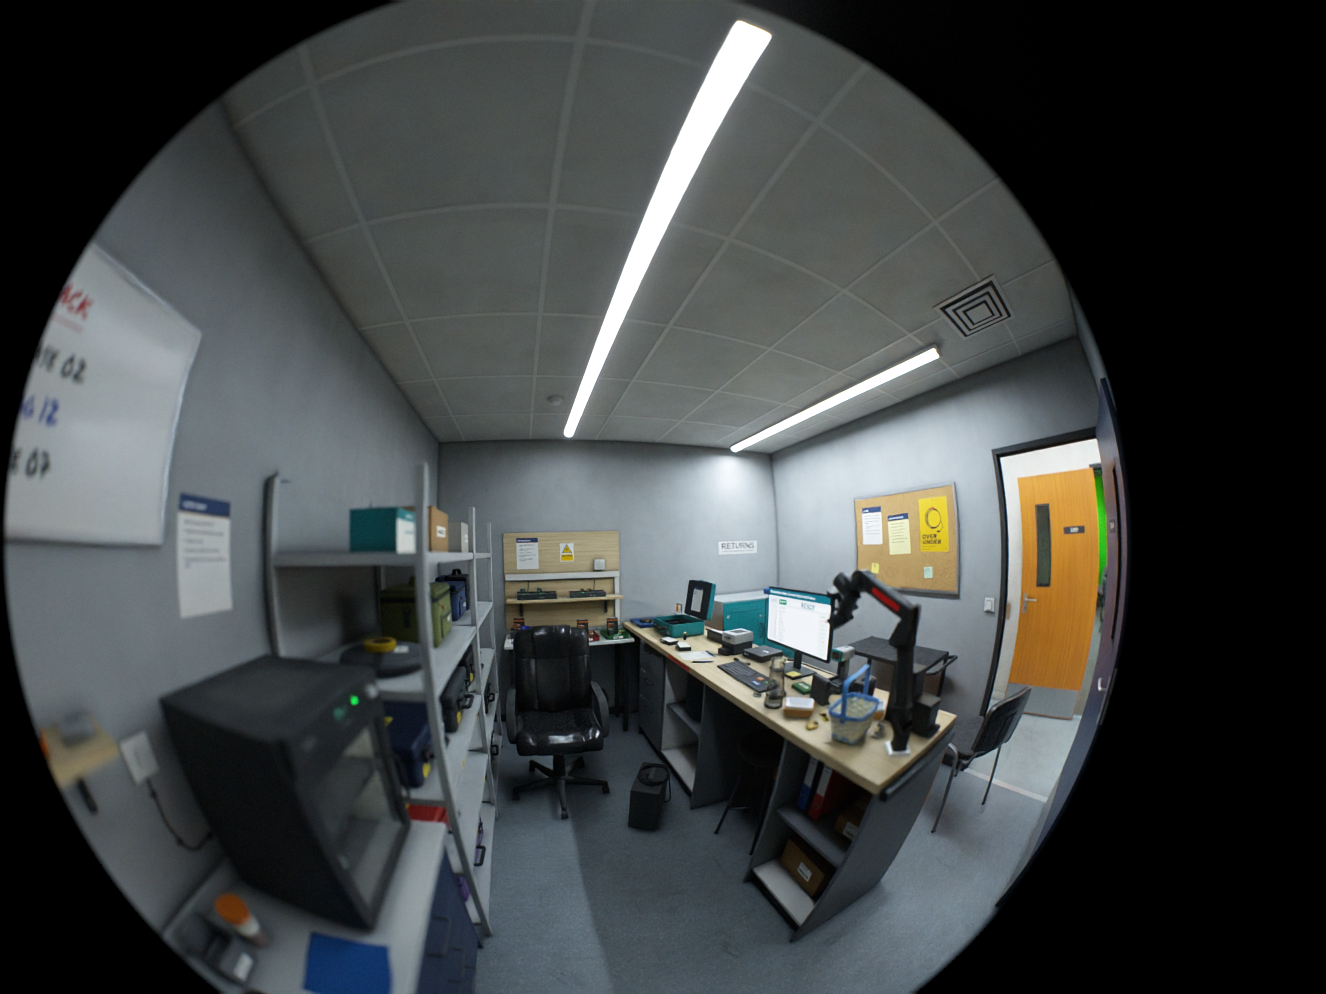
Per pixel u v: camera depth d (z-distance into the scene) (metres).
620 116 0.387
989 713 0.590
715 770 1.654
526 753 1.728
